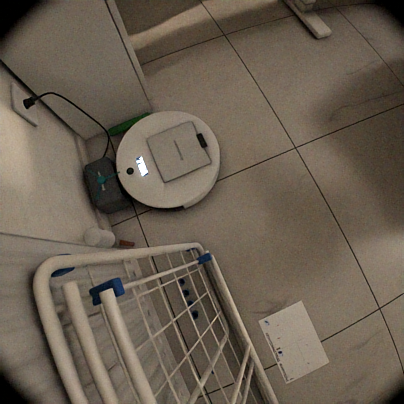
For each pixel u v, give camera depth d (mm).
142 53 936
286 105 848
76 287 232
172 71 906
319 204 759
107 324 279
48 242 296
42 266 227
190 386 651
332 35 925
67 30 470
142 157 732
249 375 551
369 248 719
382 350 645
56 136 657
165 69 910
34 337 205
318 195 766
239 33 940
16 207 387
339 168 785
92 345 215
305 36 926
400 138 802
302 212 756
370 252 716
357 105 839
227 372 657
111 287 264
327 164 790
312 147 806
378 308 676
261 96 861
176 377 506
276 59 900
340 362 646
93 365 207
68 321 265
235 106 856
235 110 852
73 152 739
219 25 956
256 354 606
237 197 776
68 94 635
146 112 857
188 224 763
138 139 748
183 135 738
